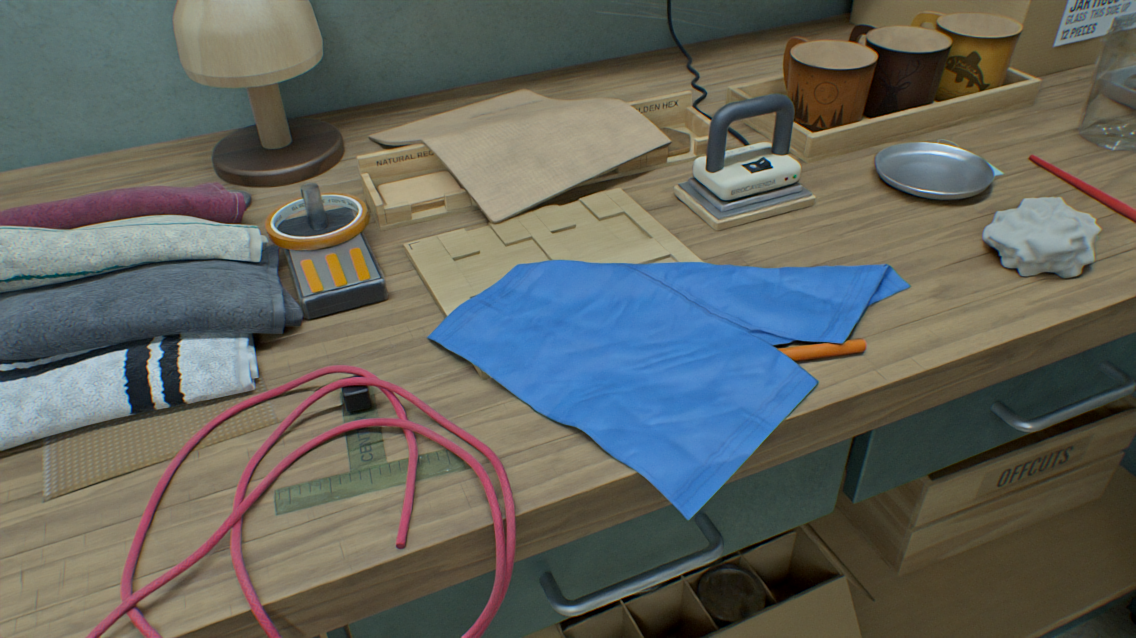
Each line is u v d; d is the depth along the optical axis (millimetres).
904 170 835
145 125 960
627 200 797
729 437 549
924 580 1230
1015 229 689
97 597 470
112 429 577
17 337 569
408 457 548
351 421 578
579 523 537
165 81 943
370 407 588
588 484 524
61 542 502
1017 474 1188
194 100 966
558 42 1106
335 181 867
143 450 560
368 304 686
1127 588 1212
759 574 1184
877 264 710
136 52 915
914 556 1216
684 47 1152
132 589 473
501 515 501
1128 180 811
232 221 760
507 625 617
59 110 917
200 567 484
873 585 1226
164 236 649
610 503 538
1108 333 678
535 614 624
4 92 887
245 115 998
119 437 571
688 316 645
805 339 621
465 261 728
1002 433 762
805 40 911
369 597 495
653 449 542
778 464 642
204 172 894
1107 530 1290
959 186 805
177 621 456
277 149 892
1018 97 941
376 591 495
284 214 762
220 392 592
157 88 944
